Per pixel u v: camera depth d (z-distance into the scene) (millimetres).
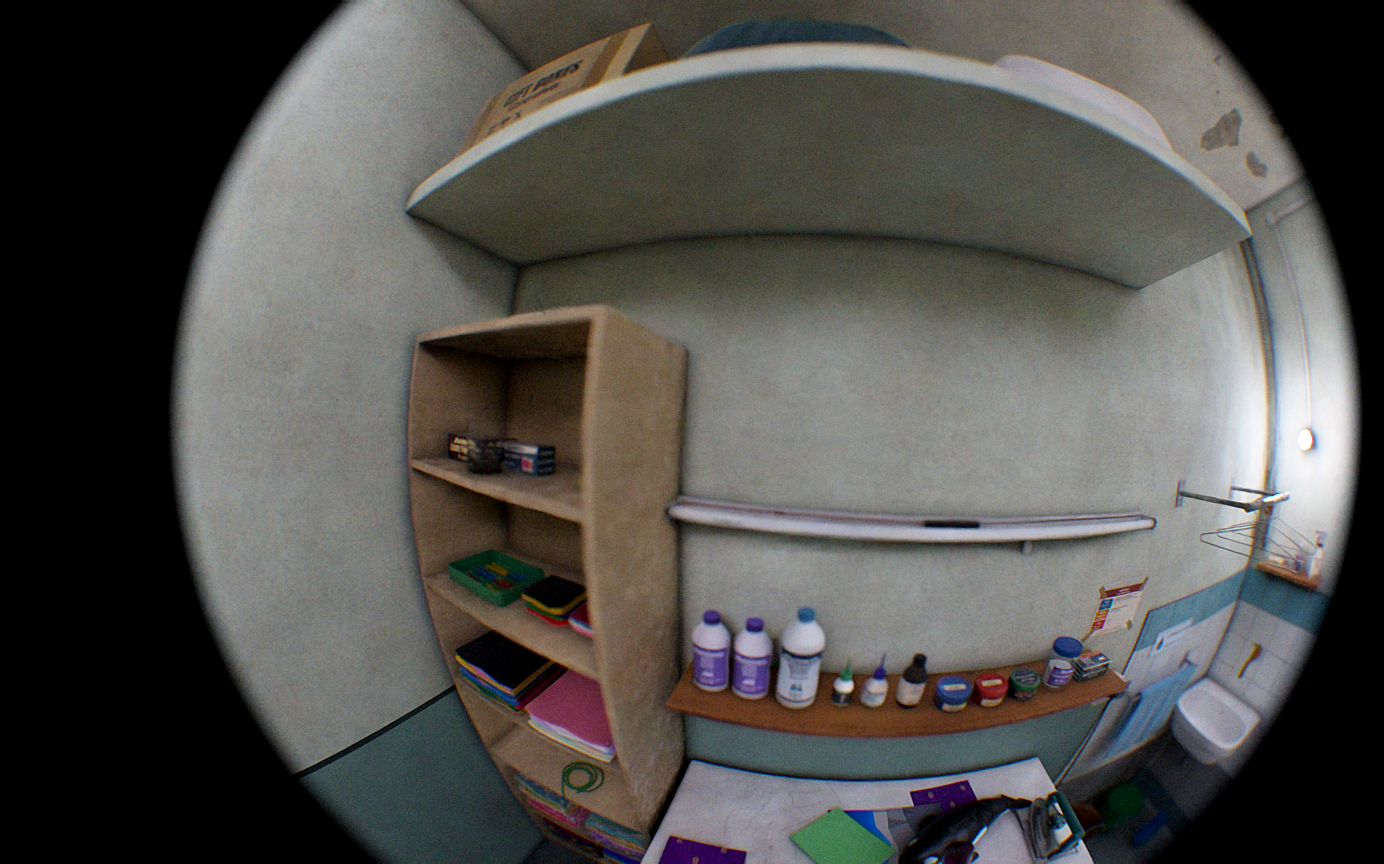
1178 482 521
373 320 416
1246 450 422
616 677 455
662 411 644
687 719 739
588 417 434
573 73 389
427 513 559
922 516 660
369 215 328
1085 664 465
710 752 727
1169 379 536
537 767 533
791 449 709
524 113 404
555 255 798
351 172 233
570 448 791
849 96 317
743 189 556
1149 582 527
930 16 421
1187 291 506
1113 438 579
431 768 303
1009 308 635
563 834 501
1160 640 480
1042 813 286
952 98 278
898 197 529
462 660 522
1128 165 238
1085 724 522
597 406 439
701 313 747
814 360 705
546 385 809
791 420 710
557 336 545
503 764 538
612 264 791
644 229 703
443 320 616
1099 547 576
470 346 611
